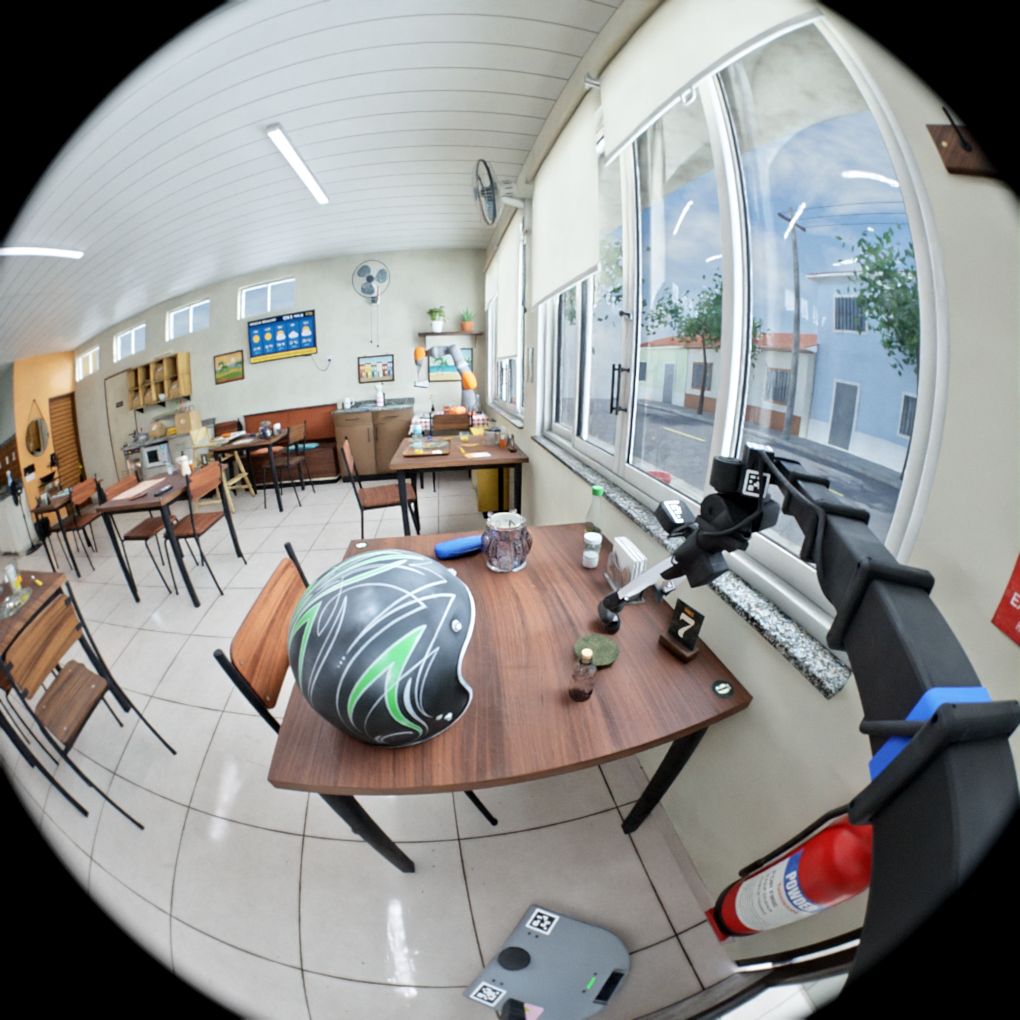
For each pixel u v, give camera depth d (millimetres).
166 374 2976
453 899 576
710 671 567
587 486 1367
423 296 3784
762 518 386
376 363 3939
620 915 515
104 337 2445
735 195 489
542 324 1845
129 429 3161
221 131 638
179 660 1206
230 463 3465
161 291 2362
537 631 697
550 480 1855
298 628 367
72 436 2590
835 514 200
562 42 587
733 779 548
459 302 3907
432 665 387
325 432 4032
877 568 116
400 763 405
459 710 464
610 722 485
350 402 4032
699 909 474
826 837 202
